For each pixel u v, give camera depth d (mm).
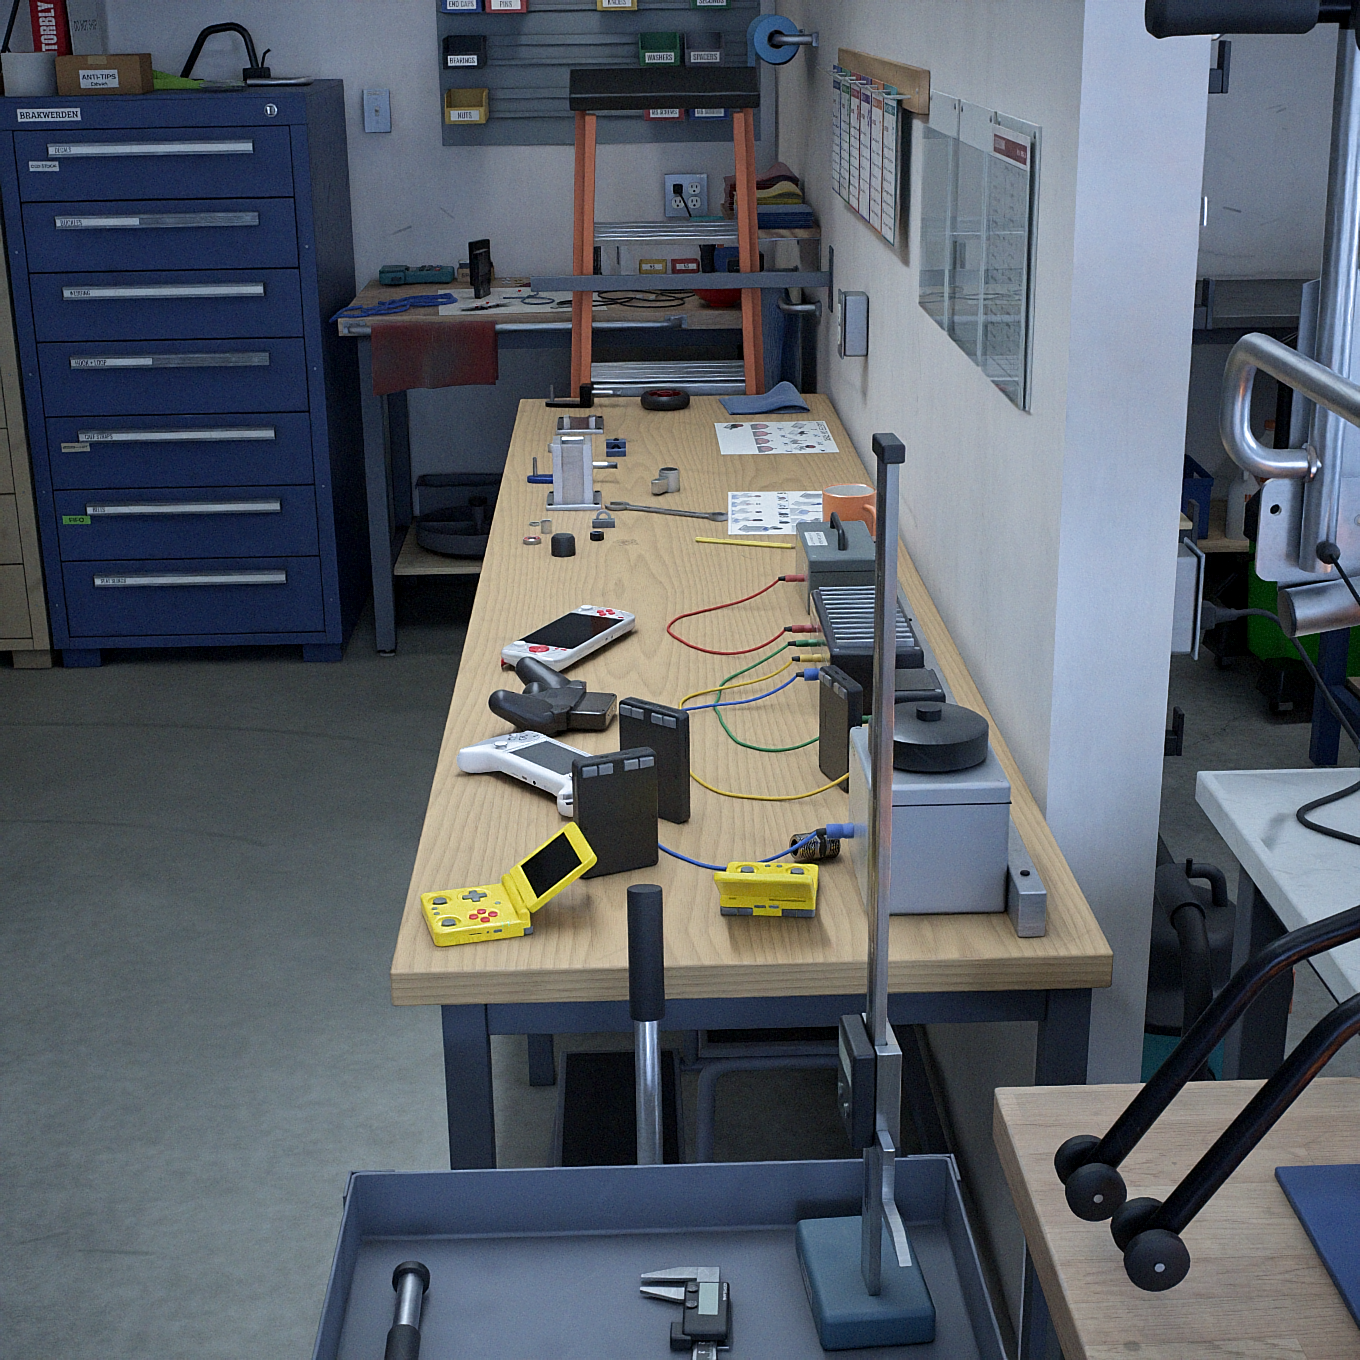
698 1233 1518
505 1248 1503
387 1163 3064
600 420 3981
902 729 1872
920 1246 1498
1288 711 4895
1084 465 2014
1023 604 2234
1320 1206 1340
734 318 5077
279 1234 2892
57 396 5070
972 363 2525
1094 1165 1278
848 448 3752
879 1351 1384
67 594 5237
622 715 2097
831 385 4250
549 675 2412
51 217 4927
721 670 2553
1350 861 1882
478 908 1868
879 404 3457
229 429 5082
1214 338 5243
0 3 5455
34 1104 3237
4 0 5453
